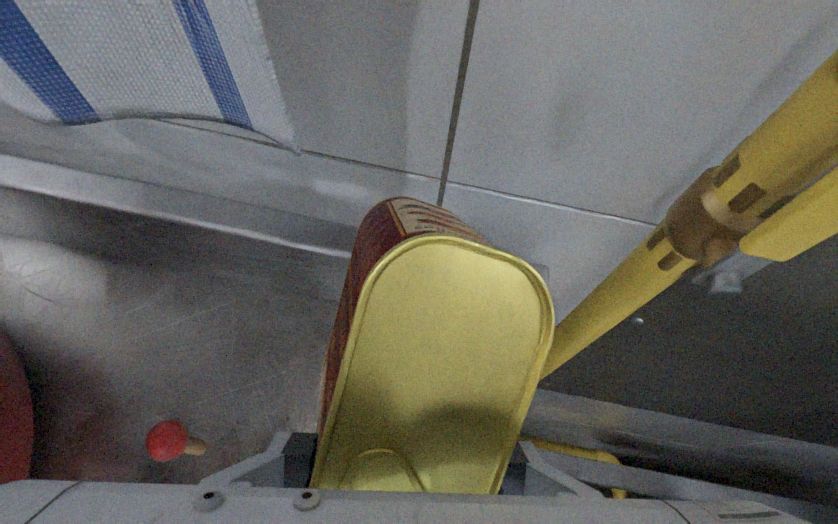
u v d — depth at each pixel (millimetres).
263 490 98
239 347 317
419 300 113
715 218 176
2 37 108
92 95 129
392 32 184
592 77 186
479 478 133
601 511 98
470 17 174
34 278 322
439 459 128
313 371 315
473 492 134
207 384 304
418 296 113
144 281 329
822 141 137
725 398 525
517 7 166
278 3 181
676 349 420
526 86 195
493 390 125
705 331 375
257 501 93
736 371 443
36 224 305
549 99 199
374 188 281
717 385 490
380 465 124
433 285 113
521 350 124
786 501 665
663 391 543
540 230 291
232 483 112
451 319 117
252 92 122
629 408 654
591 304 284
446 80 200
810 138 139
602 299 269
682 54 171
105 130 276
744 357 409
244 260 298
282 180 291
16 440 254
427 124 226
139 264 334
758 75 173
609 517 96
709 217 178
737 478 1056
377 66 200
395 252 106
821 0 147
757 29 158
